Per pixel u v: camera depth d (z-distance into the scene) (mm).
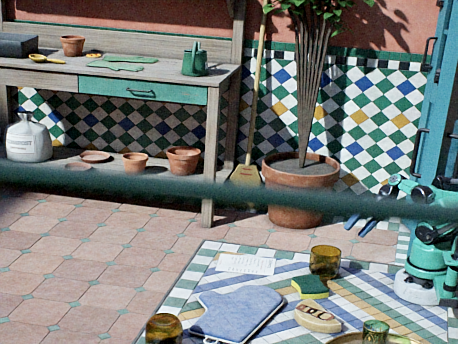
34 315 3173
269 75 4144
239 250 2266
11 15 4324
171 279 3510
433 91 3806
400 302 2024
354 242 3962
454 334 1889
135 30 4200
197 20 4112
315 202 149
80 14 4236
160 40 4137
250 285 2029
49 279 3459
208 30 4121
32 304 3253
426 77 3973
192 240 3898
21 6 4290
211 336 1808
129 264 3627
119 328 3111
